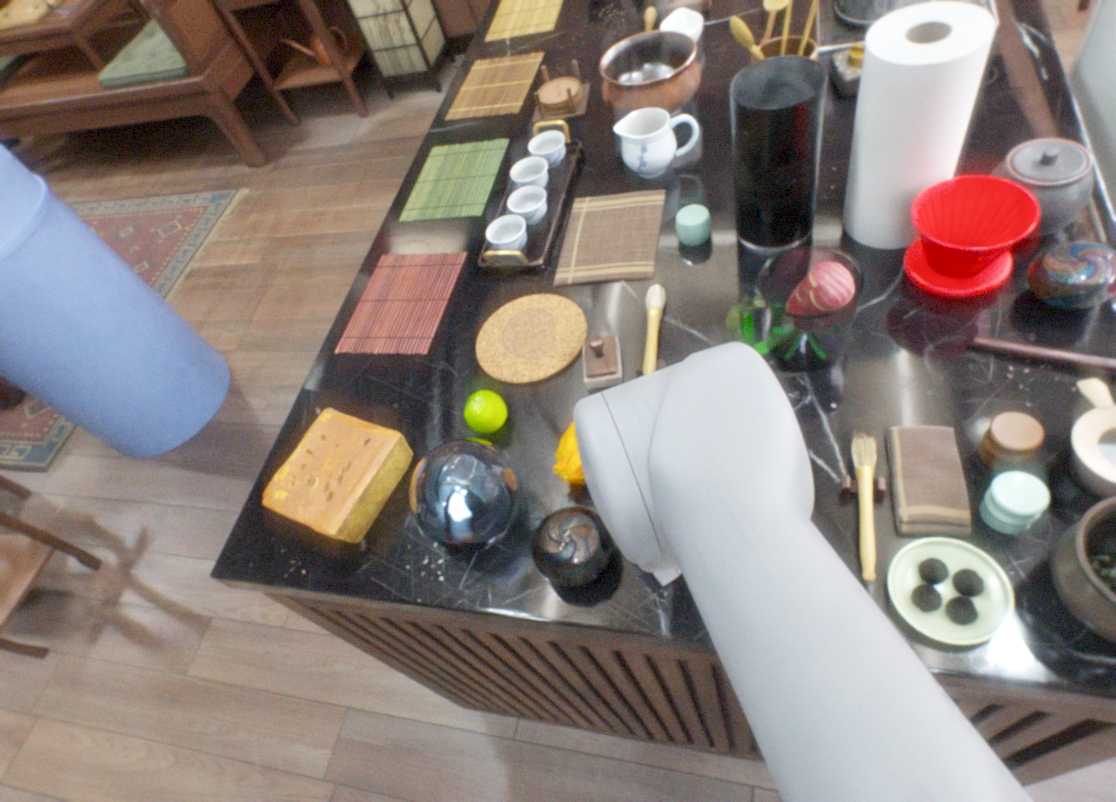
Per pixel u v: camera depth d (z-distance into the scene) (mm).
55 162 3677
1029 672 533
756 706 144
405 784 1404
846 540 627
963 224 751
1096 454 573
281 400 2163
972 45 628
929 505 610
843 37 1065
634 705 965
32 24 2901
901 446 650
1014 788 113
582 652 755
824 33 1085
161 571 1887
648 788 1290
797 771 127
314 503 742
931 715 122
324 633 1650
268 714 1567
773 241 844
